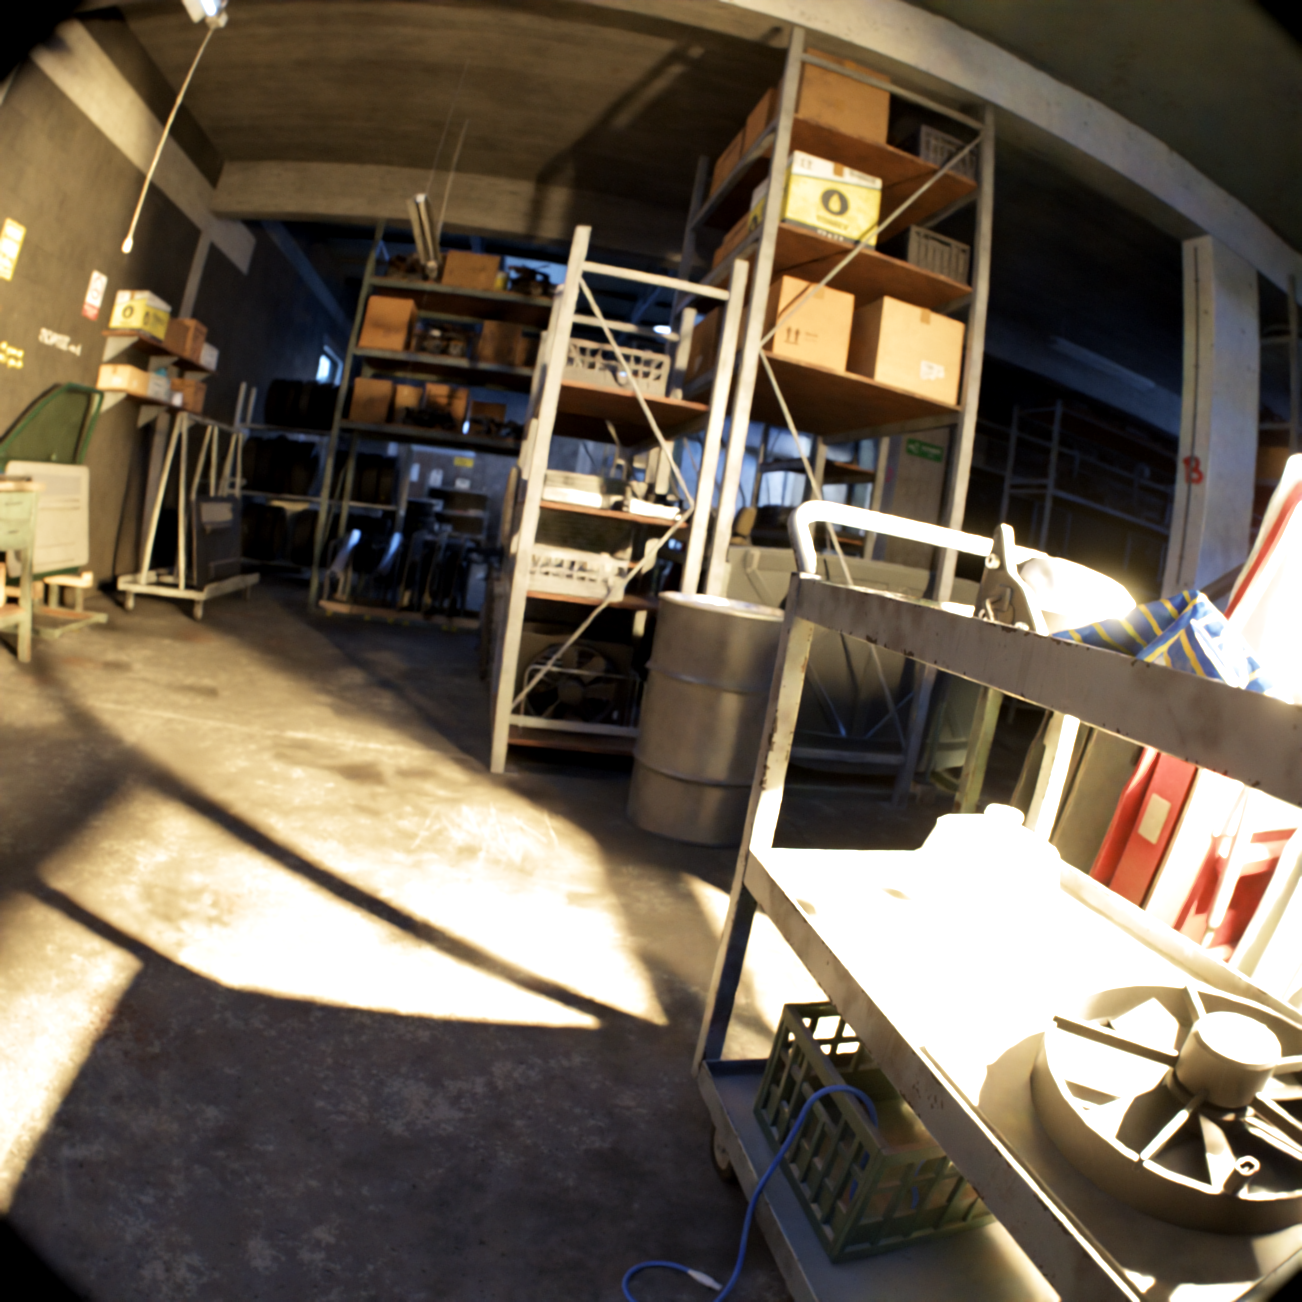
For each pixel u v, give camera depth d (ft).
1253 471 11.442
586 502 9.213
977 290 9.290
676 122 14.588
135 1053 3.045
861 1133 2.234
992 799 11.337
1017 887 2.591
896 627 2.296
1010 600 2.657
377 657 14.554
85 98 8.595
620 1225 2.873
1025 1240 1.212
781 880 3.157
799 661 3.118
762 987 5.320
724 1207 3.075
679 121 14.523
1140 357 22.305
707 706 7.777
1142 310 18.448
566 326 8.480
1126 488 24.820
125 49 8.994
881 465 15.210
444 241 29.998
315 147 16.176
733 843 8.081
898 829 9.380
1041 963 2.571
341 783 7.812
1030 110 9.290
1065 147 9.722
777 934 6.208
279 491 24.171
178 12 8.727
